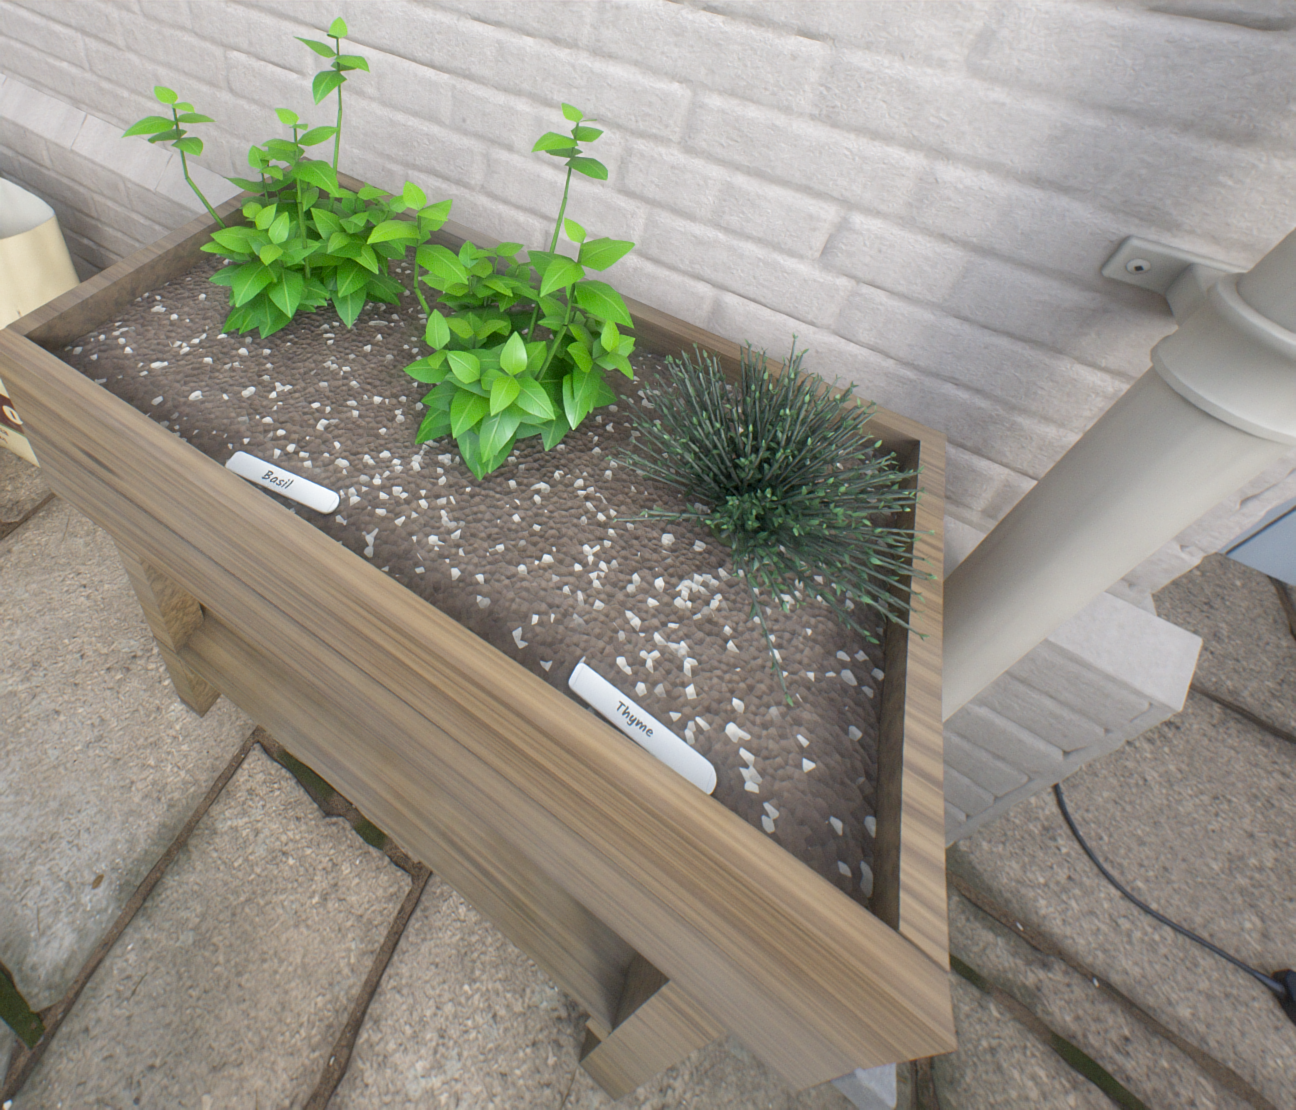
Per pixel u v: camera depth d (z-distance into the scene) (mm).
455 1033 847
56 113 1293
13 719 1035
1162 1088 906
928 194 626
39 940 877
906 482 606
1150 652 716
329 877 933
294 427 600
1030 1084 887
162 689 1077
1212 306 482
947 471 755
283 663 613
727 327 805
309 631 542
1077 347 632
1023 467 710
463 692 444
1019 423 689
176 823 961
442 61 820
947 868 1019
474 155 866
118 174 1227
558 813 463
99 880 914
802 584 536
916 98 593
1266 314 458
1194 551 671
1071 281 608
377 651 487
